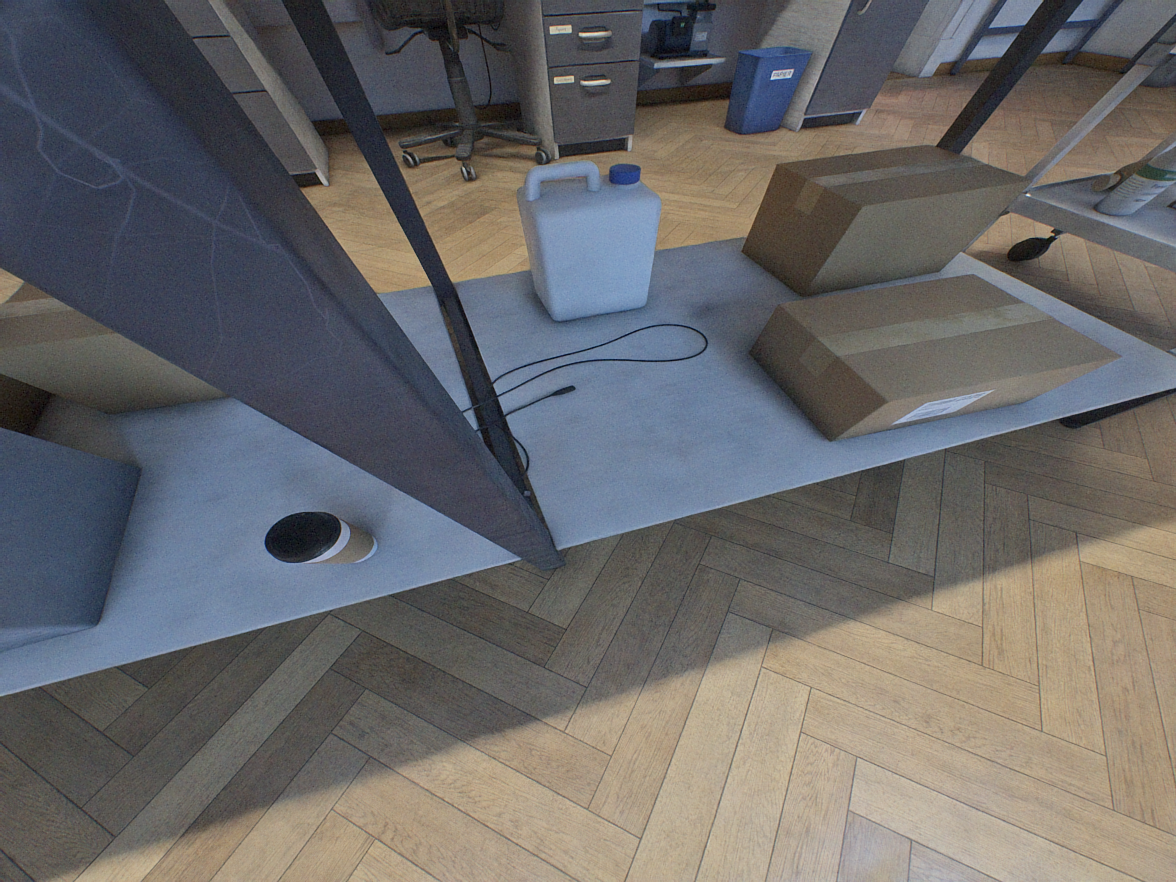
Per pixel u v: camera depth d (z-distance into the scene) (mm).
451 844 435
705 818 444
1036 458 731
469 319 707
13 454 396
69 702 524
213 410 581
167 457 530
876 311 515
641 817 446
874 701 508
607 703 512
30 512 388
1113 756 470
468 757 481
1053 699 506
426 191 1547
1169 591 584
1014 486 696
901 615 570
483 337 674
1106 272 1107
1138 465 718
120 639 392
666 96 2251
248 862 430
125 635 394
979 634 553
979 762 469
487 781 467
